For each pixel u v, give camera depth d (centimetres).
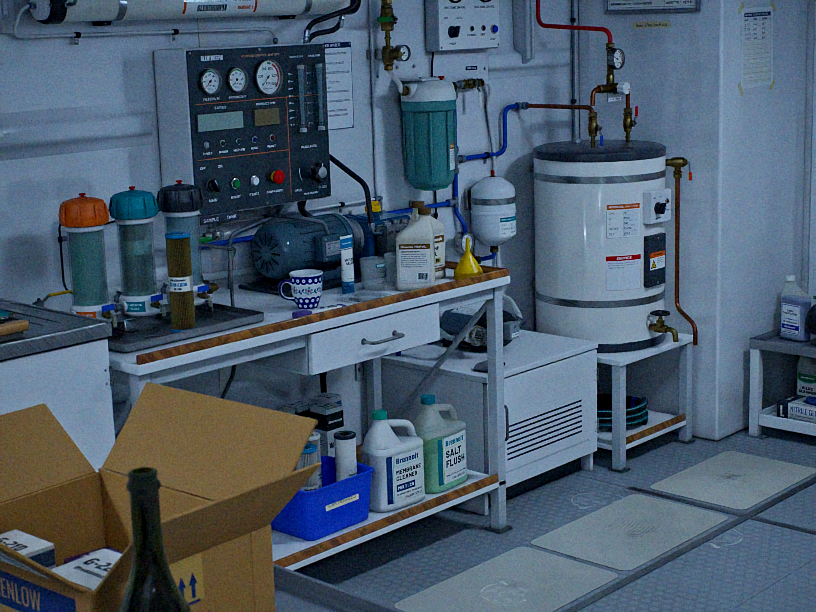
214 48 385.8
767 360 535.9
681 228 510.4
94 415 323.2
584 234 480.8
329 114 439.1
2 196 359.7
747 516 439.0
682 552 411.8
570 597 382.9
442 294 397.6
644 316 489.2
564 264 486.7
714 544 417.6
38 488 182.6
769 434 520.9
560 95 524.1
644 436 494.7
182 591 158.9
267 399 434.5
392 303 383.4
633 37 510.8
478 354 466.4
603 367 545.5
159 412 189.2
